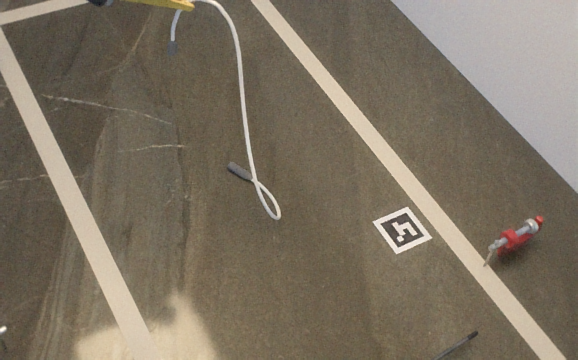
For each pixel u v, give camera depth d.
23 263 0.987
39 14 1.300
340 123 1.194
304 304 0.982
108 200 1.062
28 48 1.244
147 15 1.322
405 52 1.315
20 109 1.157
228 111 1.191
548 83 1.114
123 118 1.163
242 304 0.975
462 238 1.070
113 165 1.103
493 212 1.105
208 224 1.050
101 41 1.270
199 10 1.342
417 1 1.332
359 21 1.359
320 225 1.064
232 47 1.287
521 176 1.154
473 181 1.140
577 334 0.987
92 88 1.198
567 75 1.074
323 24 1.345
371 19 1.365
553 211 1.115
